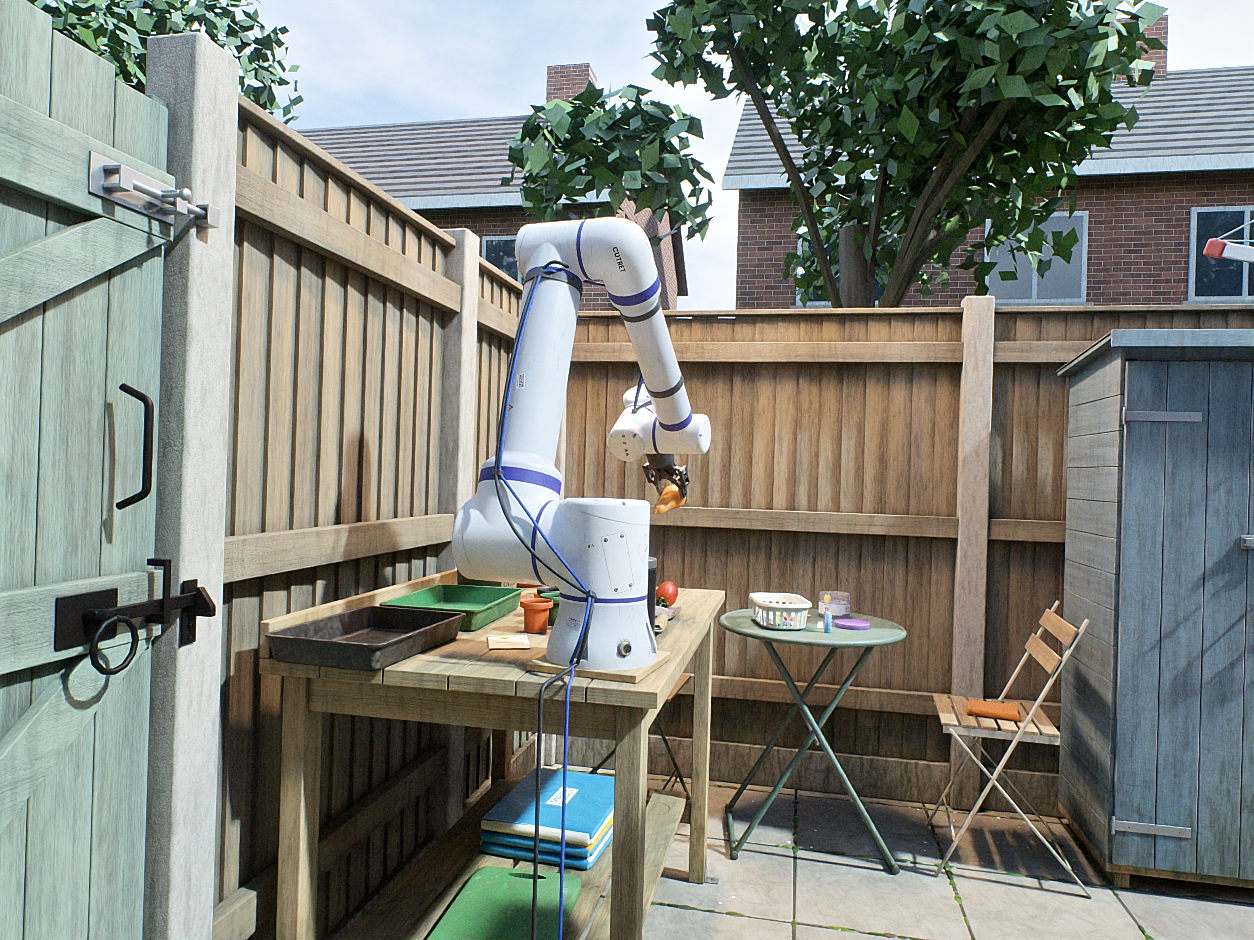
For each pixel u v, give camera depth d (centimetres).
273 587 162.1
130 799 126.0
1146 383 245.3
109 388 120.0
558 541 146.1
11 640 103.5
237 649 151.9
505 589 209.4
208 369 134.9
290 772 150.8
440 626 161.5
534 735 326.3
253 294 153.8
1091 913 233.3
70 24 700.6
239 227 150.4
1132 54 580.6
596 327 338.1
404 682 143.1
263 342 157.7
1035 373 304.1
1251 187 1014.2
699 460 329.0
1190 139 1056.5
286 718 151.1
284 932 150.7
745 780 293.5
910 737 311.4
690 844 243.7
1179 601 243.0
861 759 313.2
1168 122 1121.7
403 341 210.9
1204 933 224.6
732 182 1109.2
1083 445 278.7
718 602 231.8
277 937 151.0
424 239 221.3
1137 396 245.8
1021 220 707.9
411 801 224.0
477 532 151.9
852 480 316.8
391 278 196.0
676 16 629.1
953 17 546.7
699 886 241.8
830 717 318.0
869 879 249.2
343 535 178.6
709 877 246.5
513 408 159.8
